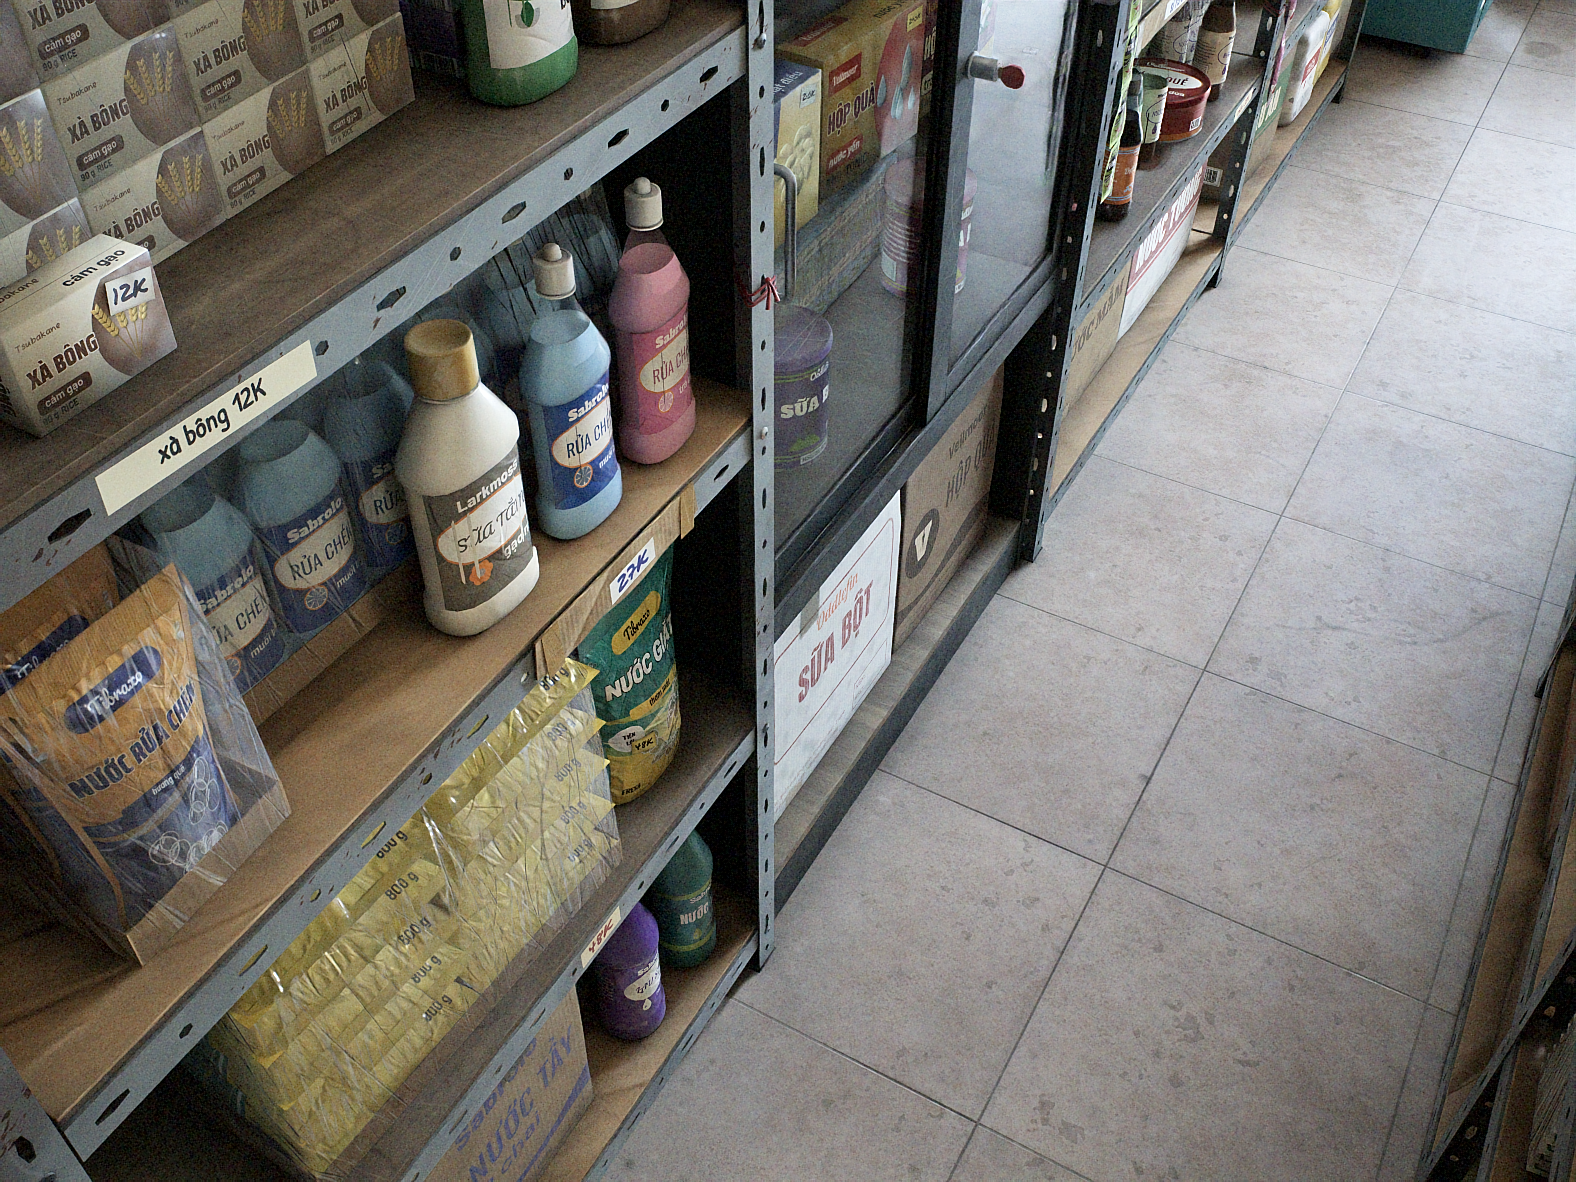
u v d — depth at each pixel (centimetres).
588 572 123.4
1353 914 208.7
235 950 97.7
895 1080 190.0
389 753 109.0
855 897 210.4
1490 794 224.6
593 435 121.7
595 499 125.2
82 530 74.3
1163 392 300.1
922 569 226.3
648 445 131.9
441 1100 134.1
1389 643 248.1
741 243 131.9
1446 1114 176.3
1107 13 197.2
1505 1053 148.2
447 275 92.7
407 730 110.6
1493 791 225.0
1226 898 210.6
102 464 74.0
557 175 99.3
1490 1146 139.5
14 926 97.9
